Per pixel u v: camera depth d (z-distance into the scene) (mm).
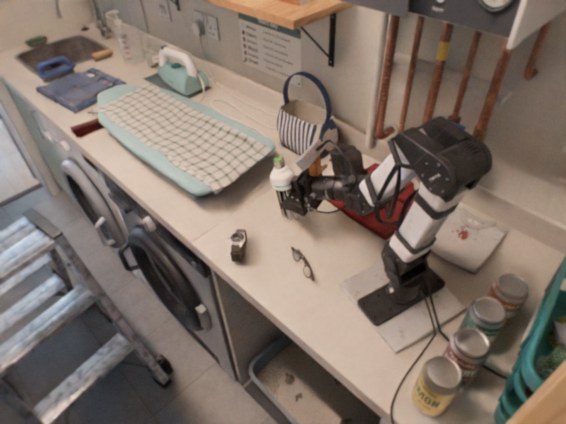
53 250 1496
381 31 995
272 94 1481
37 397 1684
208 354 1805
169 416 1618
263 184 1213
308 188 932
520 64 855
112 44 2044
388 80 1020
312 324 874
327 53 1220
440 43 869
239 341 1490
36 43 2053
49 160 2326
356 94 1222
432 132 666
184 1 1600
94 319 1950
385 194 773
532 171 955
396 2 676
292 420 1465
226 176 1104
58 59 1742
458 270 963
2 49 2050
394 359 811
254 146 1196
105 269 2170
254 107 1528
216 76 1682
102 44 2044
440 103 1038
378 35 1008
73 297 1402
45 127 1799
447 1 646
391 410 737
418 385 698
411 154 635
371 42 1091
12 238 1304
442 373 665
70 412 1637
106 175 1431
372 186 782
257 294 934
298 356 1722
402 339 828
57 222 2442
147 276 1663
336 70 1229
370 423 1520
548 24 735
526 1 543
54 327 1319
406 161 673
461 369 714
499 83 827
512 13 588
